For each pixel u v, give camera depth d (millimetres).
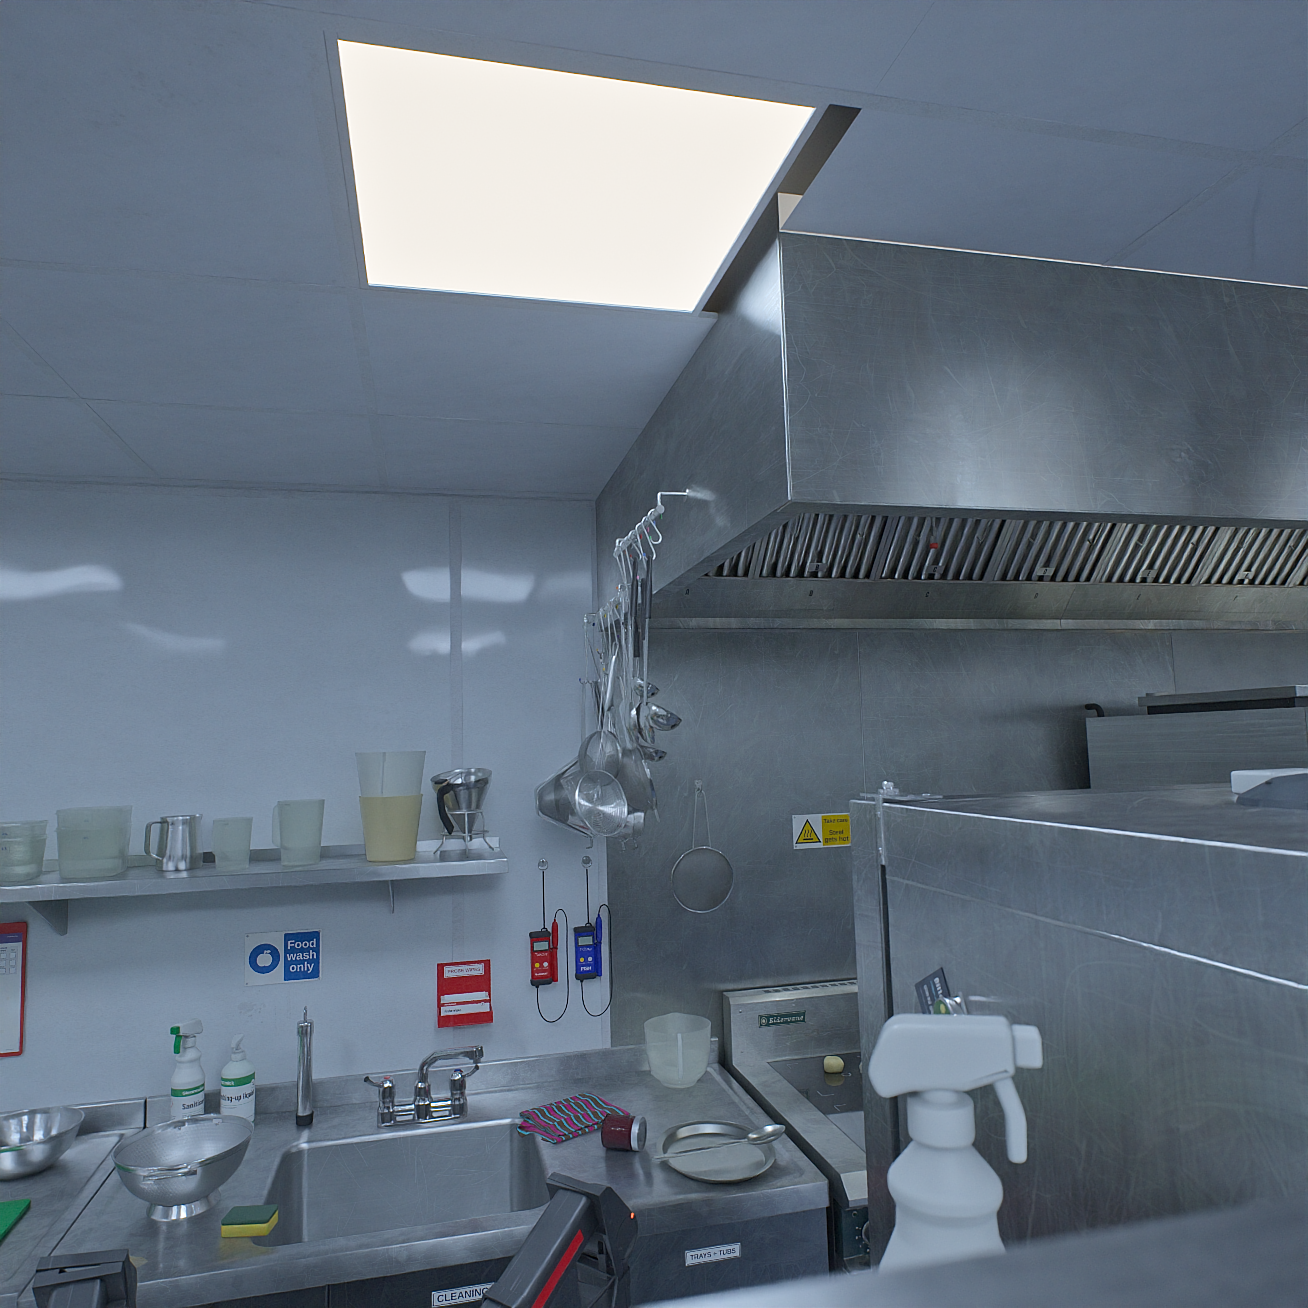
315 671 2689
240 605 2659
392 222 1365
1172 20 1014
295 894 2618
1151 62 1077
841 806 3024
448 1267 1858
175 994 2523
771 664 3016
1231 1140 514
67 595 2558
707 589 2831
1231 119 1182
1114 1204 602
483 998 2635
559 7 973
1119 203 1364
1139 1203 581
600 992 2788
